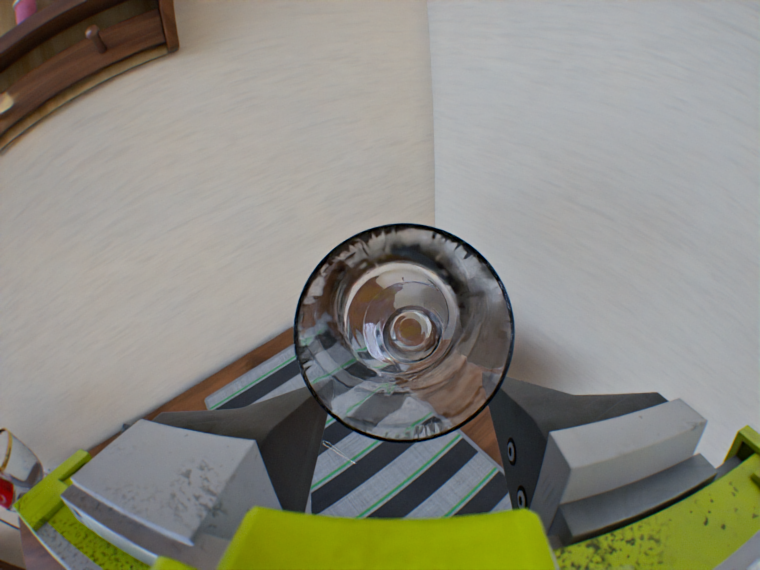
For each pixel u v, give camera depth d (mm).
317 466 319
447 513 266
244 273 410
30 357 224
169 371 394
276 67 291
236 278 405
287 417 74
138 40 169
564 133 316
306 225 437
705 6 90
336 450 333
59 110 159
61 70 131
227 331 436
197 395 401
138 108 220
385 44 352
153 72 210
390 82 393
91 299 272
